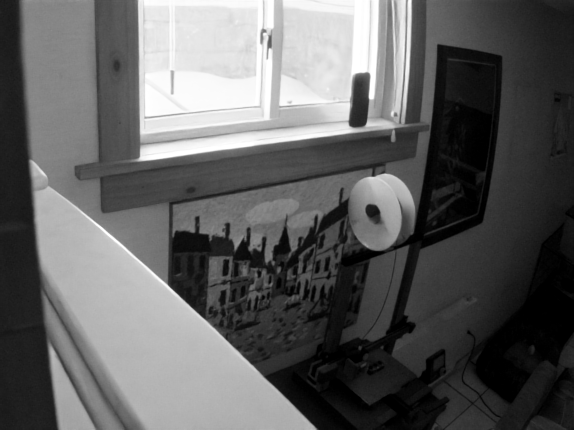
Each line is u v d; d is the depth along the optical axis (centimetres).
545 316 253.5
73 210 42.8
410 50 145.9
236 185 135.8
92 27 108.7
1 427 14.7
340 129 147.1
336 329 141.6
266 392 22.7
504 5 168.1
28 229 12.9
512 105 190.9
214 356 25.3
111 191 122.2
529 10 181.7
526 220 238.7
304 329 168.8
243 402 22.2
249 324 156.5
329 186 149.7
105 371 24.6
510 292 261.5
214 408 21.9
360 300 176.9
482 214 198.7
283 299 158.7
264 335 161.3
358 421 136.6
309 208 149.4
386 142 154.3
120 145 119.0
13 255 12.9
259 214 142.2
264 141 134.4
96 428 23.1
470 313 215.5
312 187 146.9
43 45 106.1
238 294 149.9
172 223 131.9
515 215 226.3
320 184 147.9
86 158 118.9
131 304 29.9
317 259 158.7
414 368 205.5
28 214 12.7
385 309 190.4
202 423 21.1
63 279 32.7
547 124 222.6
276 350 166.7
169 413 21.8
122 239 130.2
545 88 210.3
